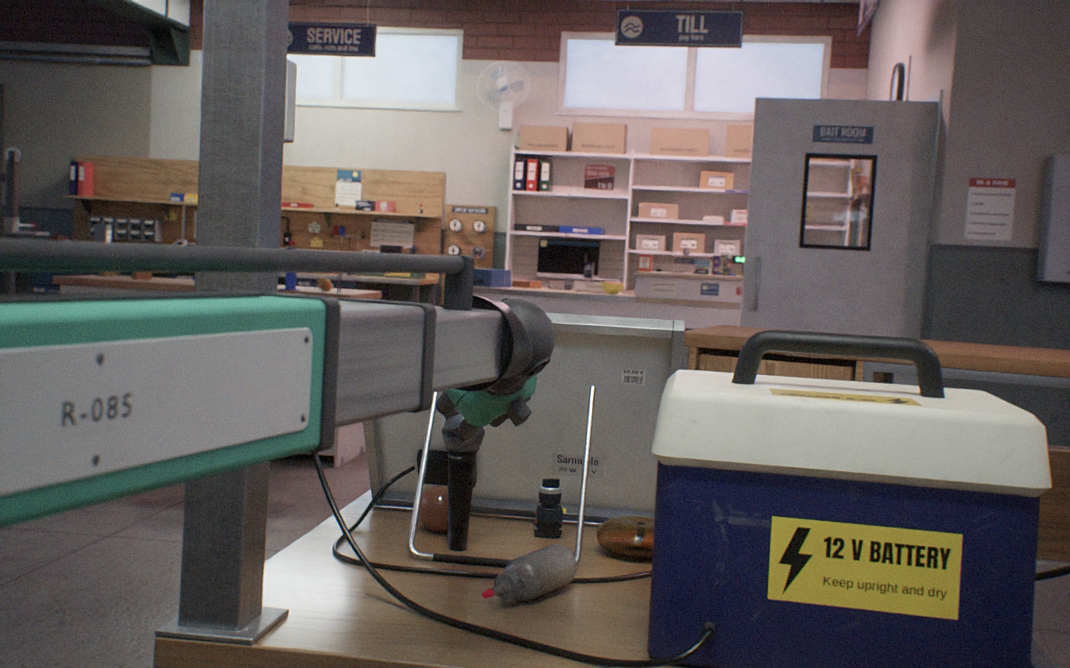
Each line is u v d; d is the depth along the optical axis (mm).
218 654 1103
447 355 913
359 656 1083
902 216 6190
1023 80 5811
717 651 1090
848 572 1068
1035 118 5809
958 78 5856
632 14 7638
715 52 9450
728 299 7314
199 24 10048
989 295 5872
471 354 954
